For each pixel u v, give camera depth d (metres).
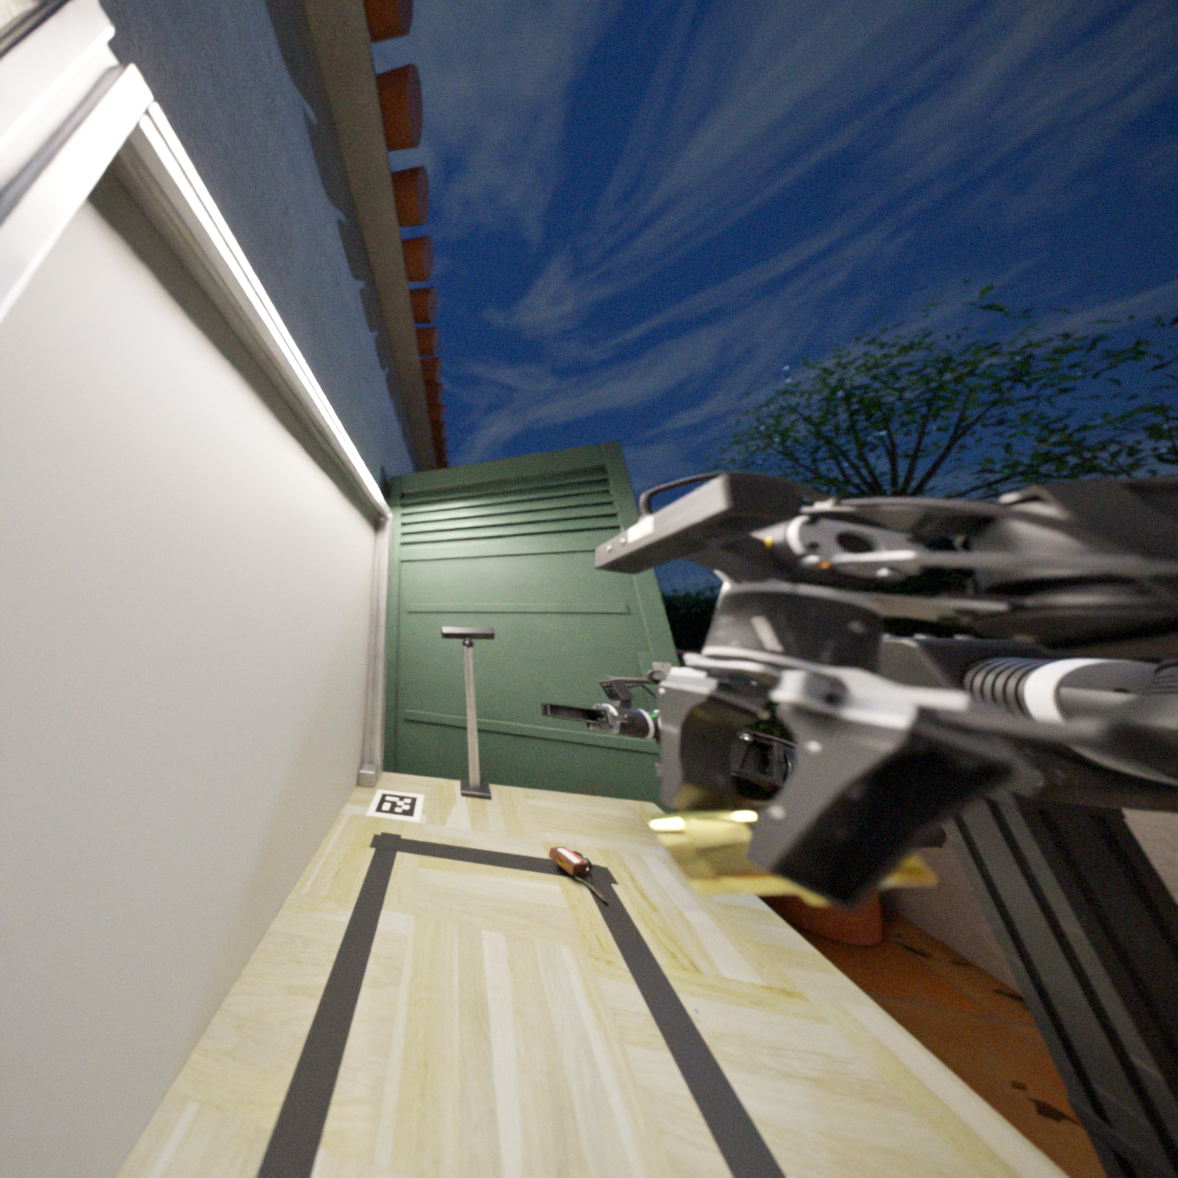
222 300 0.306
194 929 0.264
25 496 0.169
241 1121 0.222
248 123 0.539
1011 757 0.252
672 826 0.149
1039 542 0.137
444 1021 0.280
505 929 0.367
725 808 0.148
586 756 0.867
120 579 0.216
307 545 0.494
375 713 0.770
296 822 0.431
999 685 0.263
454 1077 0.246
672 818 0.152
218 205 0.459
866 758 0.110
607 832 0.546
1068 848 0.254
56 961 0.175
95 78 0.182
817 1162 0.210
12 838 0.159
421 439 2.634
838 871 0.117
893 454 2.942
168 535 0.253
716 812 0.147
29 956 0.164
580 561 1.037
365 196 1.143
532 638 1.012
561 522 1.105
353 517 0.729
